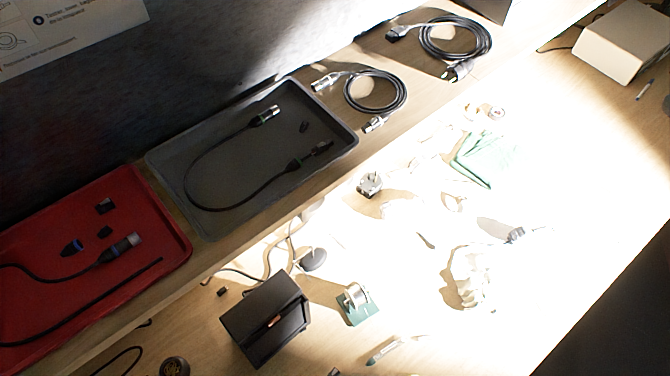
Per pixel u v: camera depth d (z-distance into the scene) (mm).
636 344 1965
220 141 803
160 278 665
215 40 731
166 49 682
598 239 1247
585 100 1544
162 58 688
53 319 635
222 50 754
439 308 1136
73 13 560
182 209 705
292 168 764
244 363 1060
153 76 698
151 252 693
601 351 1947
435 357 1070
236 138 820
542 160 1399
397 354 1074
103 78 645
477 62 943
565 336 1981
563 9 1046
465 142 1423
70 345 618
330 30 901
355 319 1110
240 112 842
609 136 1455
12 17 519
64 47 580
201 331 1100
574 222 1276
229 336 1094
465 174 1353
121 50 635
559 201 1314
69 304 647
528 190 1336
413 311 1132
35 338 614
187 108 788
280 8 777
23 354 608
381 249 1226
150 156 767
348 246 1230
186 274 677
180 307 1133
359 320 1109
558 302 1147
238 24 740
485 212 1292
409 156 1404
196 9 670
